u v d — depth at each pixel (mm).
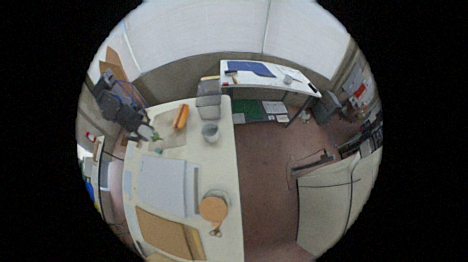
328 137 1322
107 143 890
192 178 308
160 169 307
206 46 745
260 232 664
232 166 338
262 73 715
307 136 1351
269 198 924
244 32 609
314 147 1236
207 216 162
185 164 335
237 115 1291
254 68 778
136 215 150
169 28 405
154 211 208
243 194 975
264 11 340
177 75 1000
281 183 1011
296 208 779
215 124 368
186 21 399
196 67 960
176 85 1143
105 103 61
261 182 1042
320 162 603
